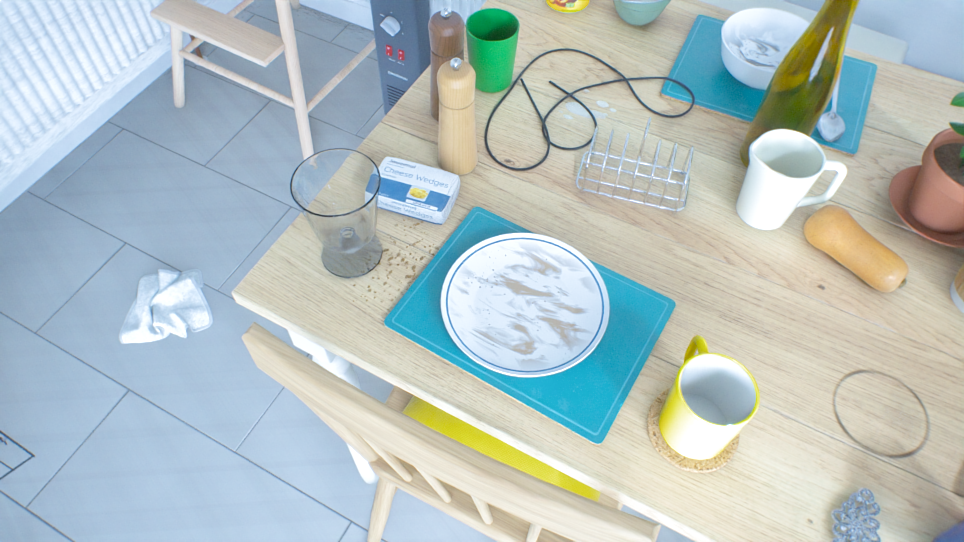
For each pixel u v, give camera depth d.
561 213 0.972
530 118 1.074
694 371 0.764
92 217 1.917
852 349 0.858
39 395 1.628
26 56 1.691
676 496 0.758
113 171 2.010
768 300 0.896
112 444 1.565
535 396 0.815
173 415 1.604
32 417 1.598
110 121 2.120
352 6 2.319
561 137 1.053
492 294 0.885
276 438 1.574
